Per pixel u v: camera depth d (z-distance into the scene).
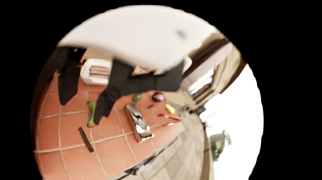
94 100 0.210
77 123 0.142
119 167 0.161
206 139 5.248
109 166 0.147
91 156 0.132
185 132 2.739
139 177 0.859
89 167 0.114
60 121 0.104
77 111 0.154
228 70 1.035
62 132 0.100
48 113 0.072
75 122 0.139
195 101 3.453
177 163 1.496
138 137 0.231
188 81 0.813
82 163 0.107
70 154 0.096
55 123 0.089
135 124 0.235
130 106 0.259
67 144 0.100
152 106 0.400
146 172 0.968
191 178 1.519
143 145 0.246
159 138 0.316
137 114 0.260
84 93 0.192
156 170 1.086
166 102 0.611
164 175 1.109
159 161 1.231
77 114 0.151
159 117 0.405
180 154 1.752
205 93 2.938
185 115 4.142
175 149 1.723
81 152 0.119
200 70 0.624
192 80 0.825
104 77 0.257
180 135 2.293
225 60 0.526
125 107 0.259
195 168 1.933
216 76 1.375
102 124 0.193
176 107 2.654
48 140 0.056
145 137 0.228
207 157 2.870
